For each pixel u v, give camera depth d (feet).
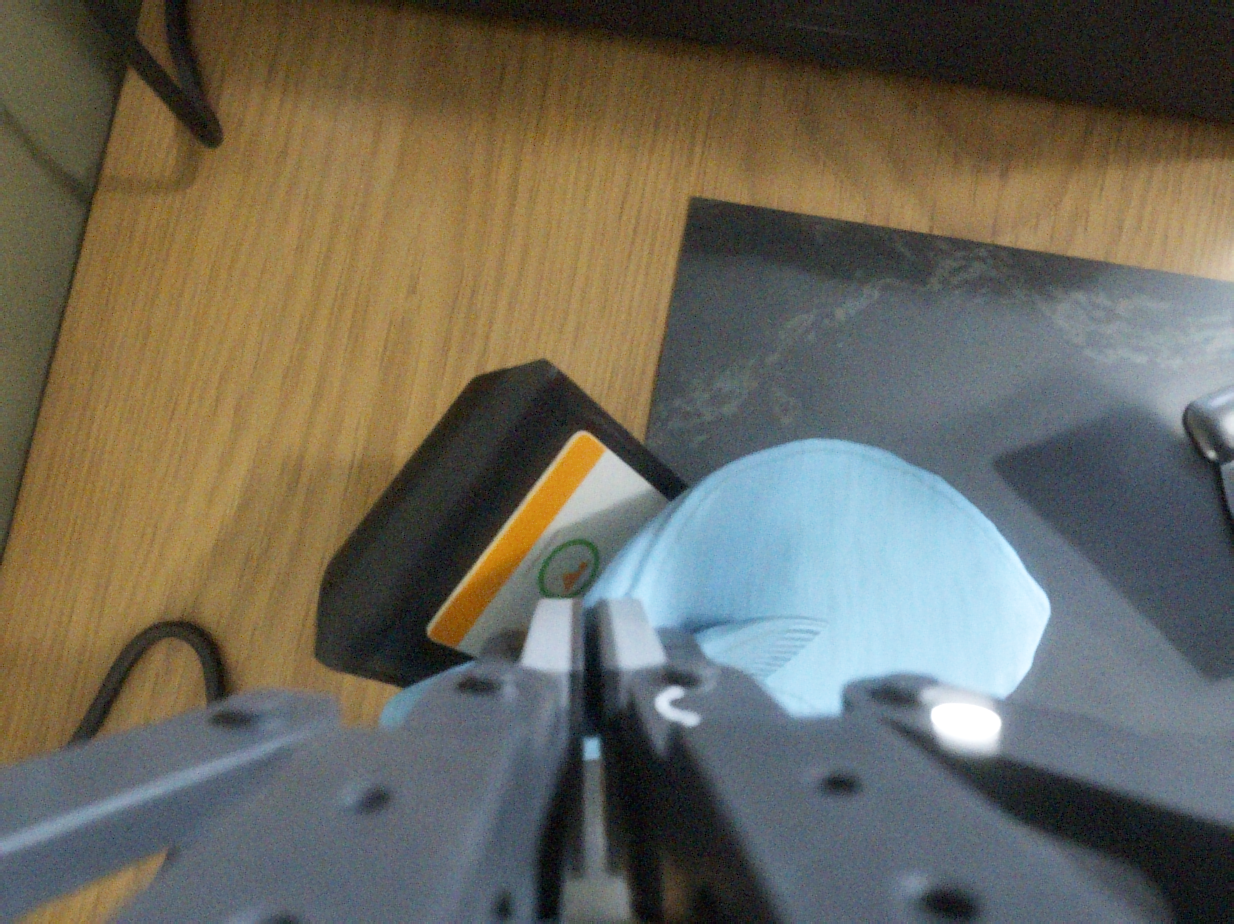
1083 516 0.675
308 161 0.750
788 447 0.602
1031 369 0.689
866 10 0.624
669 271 0.720
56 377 0.744
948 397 0.691
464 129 0.744
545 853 0.194
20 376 0.756
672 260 0.721
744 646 0.489
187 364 0.738
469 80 0.748
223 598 0.716
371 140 0.748
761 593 0.642
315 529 0.717
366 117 0.751
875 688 0.200
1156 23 0.580
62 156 0.757
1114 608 0.667
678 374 0.706
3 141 0.693
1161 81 0.640
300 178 0.749
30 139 0.719
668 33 0.699
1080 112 0.713
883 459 0.675
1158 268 0.696
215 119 0.703
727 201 0.723
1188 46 0.597
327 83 0.756
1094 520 0.674
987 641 0.641
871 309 0.702
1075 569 0.672
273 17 0.766
